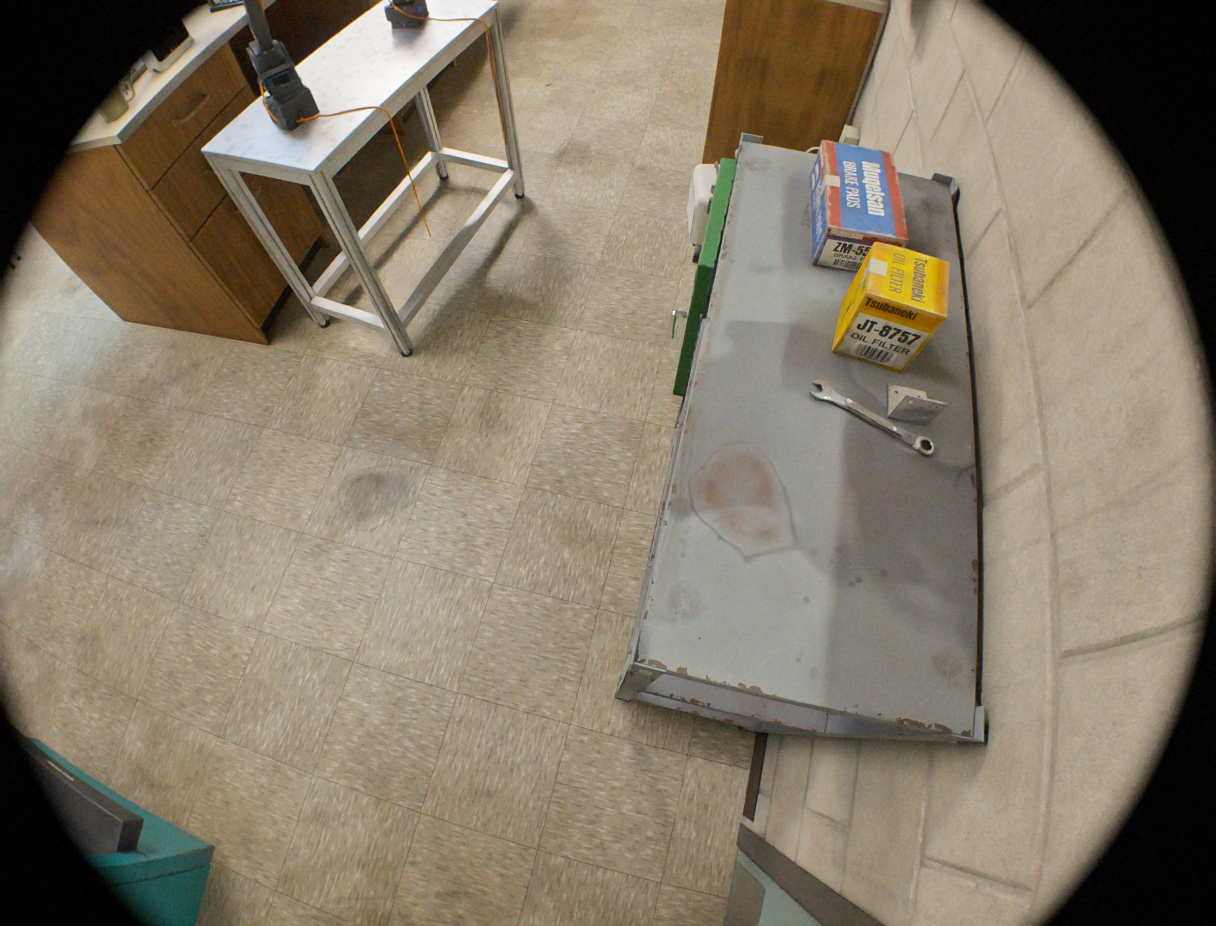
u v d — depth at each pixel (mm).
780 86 1659
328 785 1313
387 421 1730
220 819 1275
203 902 1188
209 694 1403
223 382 1815
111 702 1390
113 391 1823
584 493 1614
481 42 2662
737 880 1165
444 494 1624
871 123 1433
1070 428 477
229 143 1225
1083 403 462
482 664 1428
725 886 1207
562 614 1475
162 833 1131
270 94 1154
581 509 1594
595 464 1651
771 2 1428
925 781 586
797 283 732
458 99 2436
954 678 525
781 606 560
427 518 1595
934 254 753
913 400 603
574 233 2038
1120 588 377
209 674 1425
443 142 2298
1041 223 568
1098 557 410
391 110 1297
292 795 1302
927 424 635
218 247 1516
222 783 1311
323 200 1250
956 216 809
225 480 1662
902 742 661
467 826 1274
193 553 1567
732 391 665
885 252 609
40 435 1763
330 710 1387
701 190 1810
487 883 1222
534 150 2250
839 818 773
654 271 1952
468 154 2045
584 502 1603
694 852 1240
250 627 1477
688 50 2575
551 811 1285
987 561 575
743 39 1553
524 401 1746
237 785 1310
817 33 1473
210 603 1505
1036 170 583
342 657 1441
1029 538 510
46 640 1460
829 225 681
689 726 1356
